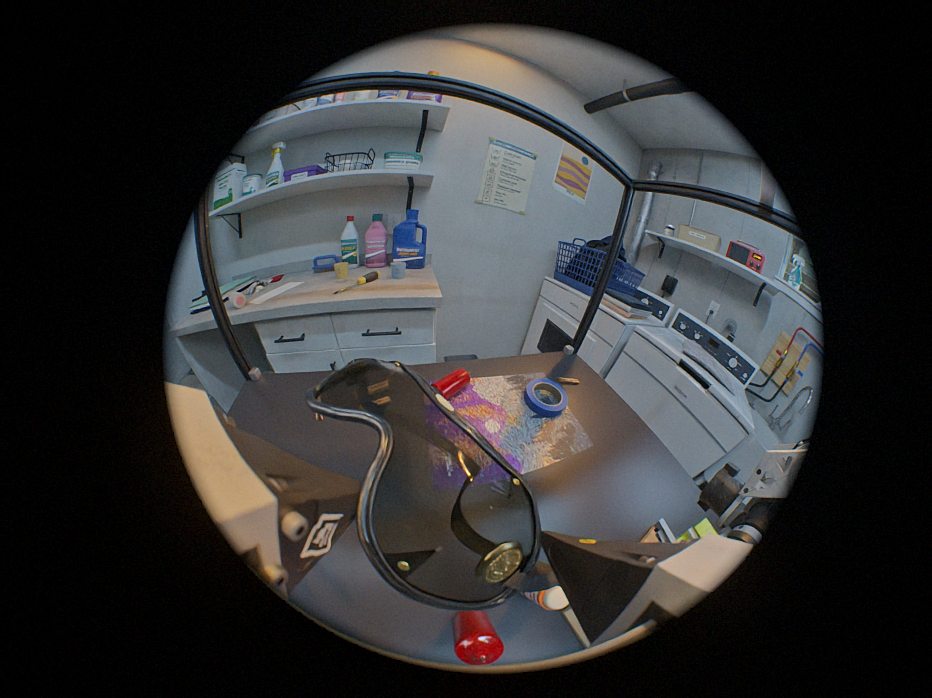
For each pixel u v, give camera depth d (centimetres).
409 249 71.4
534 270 120.1
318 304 36.7
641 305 79.4
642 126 44.8
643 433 38.8
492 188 78.5
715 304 65.7
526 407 42.5
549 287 117.1
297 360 43.7
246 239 32.8
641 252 113.0
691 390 45.5
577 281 97.4
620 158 76.9
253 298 31.2
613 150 71.9
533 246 108.8
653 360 62.1
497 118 50.6
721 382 40.9
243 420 15.9
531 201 89.4
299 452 19.3
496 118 50.5
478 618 6.0
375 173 42.0
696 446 39.4
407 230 66.1
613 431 39.0
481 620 5.7
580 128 59.3
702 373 43.1
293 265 58.0
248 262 40.2
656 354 60.7
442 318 117.6
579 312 95.8
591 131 60.9
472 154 63.1
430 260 91.5
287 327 36.9
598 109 42.6
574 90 36.6
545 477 28.2
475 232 92.2
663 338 64.6
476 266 105.1
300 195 40.7
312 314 39.6
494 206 85.8
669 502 20.8
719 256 47.6
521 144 64.3
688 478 24.8
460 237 91.2
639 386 68.5
